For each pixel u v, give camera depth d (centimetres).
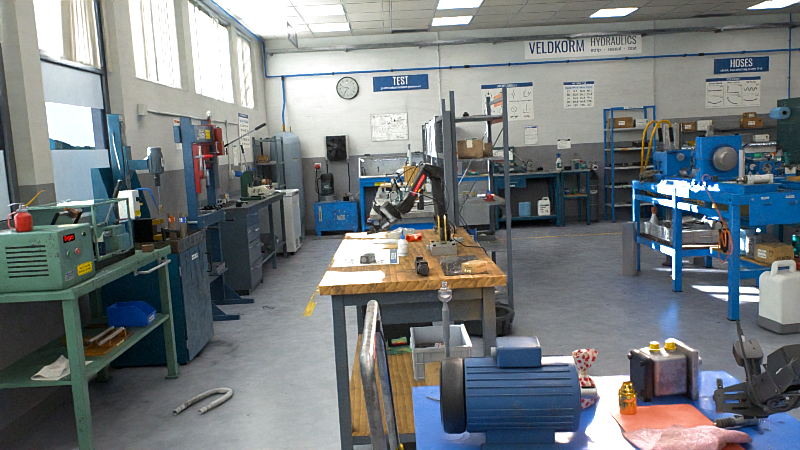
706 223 657.5
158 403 378.6
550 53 1063.4
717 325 472.6
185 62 661.4
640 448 133.1
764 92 1076.6
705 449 128.4
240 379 411.8
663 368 155.2
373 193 1089.7
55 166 418.2
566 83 1070.9
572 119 1078.6
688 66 1070.3
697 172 536.5
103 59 491.3
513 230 1026.8
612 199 1053.0
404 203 338.6
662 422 145.1
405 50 1062.4
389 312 275.7
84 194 455.3
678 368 155.8
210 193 606.7
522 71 1068.4
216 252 613.4
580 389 135.0
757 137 1068.3
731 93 1075.6
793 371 110.1
